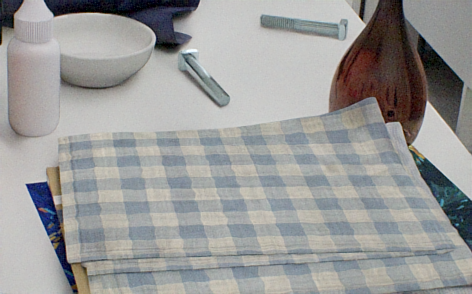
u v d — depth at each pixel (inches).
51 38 27.57
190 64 32.17
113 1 35.03
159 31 33.25
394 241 23.71
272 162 26.44
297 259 22.91
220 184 25.34
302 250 23.15
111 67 30.24
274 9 37.69
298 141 27.52
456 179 27.99
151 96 30.96
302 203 24.85
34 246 23.94
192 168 25.90
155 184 25.12
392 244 23.59
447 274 22.96
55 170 26.02
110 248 22.70
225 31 35.61
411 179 26.40
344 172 26.26
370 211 24.75
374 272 22.82
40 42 27.31
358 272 22.78
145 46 32.05
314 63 33.85
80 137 27.14
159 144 26.94
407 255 23.33
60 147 26.74
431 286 22.63
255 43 34.90
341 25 35.42
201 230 23.55
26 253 23.68
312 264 22.88
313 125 28.03
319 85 32.45
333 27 35.62
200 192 24.96
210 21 36.28
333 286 22.36
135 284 21.90
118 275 22.09
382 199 25.26
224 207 24.46
